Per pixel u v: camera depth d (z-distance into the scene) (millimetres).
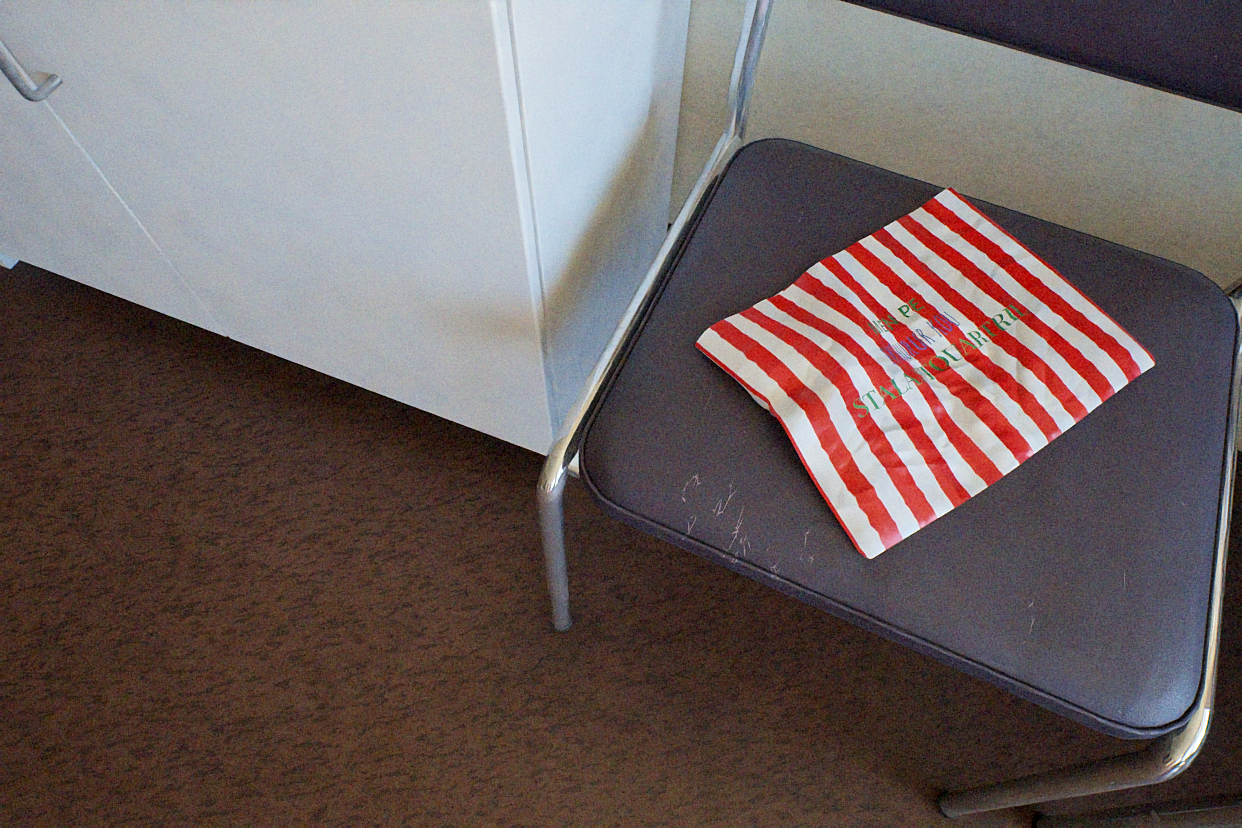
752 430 568
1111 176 807
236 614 957
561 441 616
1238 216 791
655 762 881
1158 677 494
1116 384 578
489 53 456
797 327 584
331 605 963
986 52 750
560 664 931
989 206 686
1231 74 526
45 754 882
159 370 1120
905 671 929
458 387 881
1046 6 540
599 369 646
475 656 935
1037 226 670
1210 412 585
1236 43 509
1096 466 555
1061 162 815
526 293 660
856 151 900
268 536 1004
